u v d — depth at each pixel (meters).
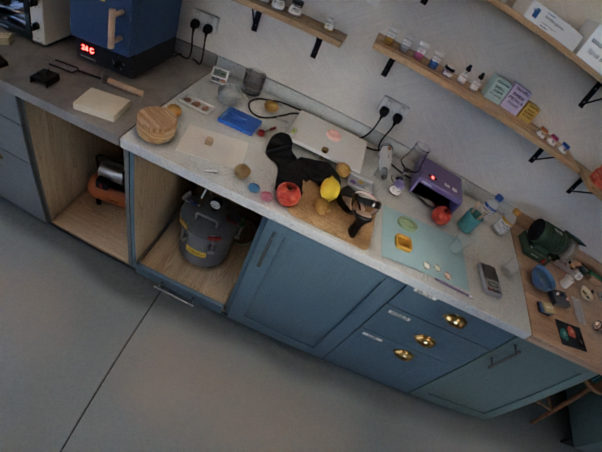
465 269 1.141
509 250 1.333
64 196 1.540
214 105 1.234
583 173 1.172
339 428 1.511
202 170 0.999
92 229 1.580
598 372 1.102
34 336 1.275
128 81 1.154
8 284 1.354
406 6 1.080
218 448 1.286
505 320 1.052
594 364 1.079
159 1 1.046
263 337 1.684
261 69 1.383
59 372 1.233
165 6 1.095
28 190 1.371
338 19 1.173
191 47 1.338
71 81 1.048
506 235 1.400
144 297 1.589
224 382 1.475
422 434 1.617
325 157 1.227
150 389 1.340
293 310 1.392
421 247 1.129
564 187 1.332
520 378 1.318
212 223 1.490
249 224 1.926
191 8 1.271
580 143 1.189
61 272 1.499
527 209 1.460
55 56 1.107
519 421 1.850
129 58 1.090
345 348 1.476
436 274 1.070
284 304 1.380
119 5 0.935
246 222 1.928
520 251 1.363
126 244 1.602
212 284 1.609
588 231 1.427
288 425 1.447
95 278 1.551
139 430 1.221
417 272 1.047
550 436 1.842
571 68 1.029
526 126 1.126
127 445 1.168
